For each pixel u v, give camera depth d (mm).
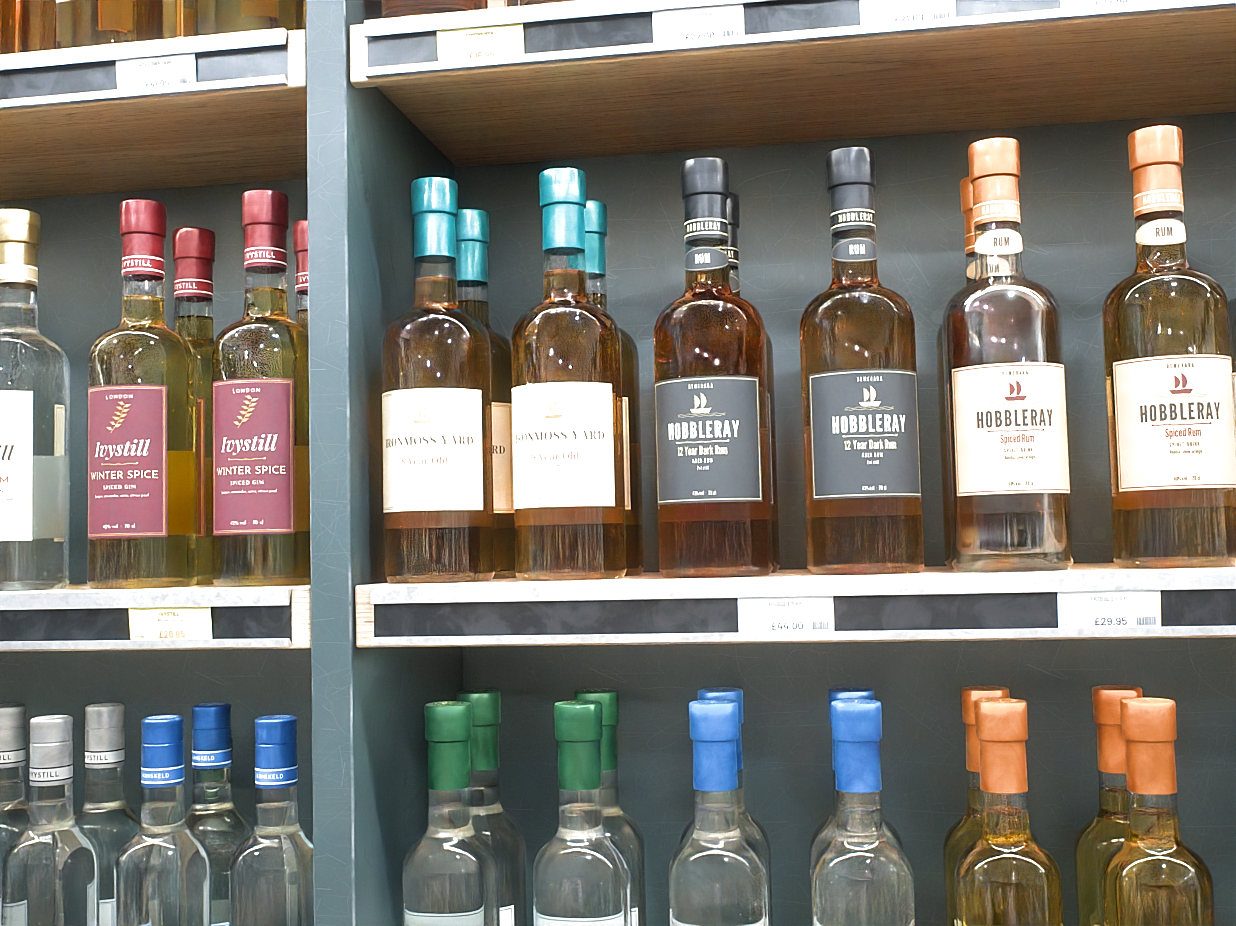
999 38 942
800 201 1173
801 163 1175
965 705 975
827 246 1166
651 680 1168
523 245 1212
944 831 1119
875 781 901
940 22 879
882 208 1161
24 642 960
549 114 1084
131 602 948
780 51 911
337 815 916
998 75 1017
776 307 1170
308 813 1212
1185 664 1096
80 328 1280
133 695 1247
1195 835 1087
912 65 991
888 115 1106
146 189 1275
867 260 914
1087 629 840
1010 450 867
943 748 1124
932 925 1116
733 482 897
